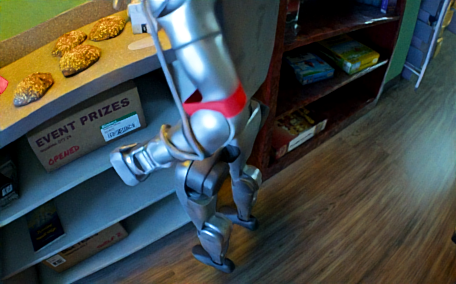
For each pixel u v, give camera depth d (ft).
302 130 4.680
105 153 2.419
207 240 2.872
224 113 1.169
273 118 3.655
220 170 2.000
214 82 1.115
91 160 2.355
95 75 1.703
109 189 3.131
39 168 2.250
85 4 2.265
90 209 2.915
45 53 2.069
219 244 2.783
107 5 2.450
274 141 4.496
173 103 2.918
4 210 1.859
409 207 4.238
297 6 3.314
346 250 3.787
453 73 7.986
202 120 1.209
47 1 1.979
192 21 1.003
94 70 1.750
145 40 2.005
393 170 4.838
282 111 3.795
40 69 1.852
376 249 3.749
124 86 2.323
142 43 1.979
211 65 1.078
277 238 3.974
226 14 1.203
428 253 3.543
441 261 3.387
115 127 2.434
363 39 5.498
